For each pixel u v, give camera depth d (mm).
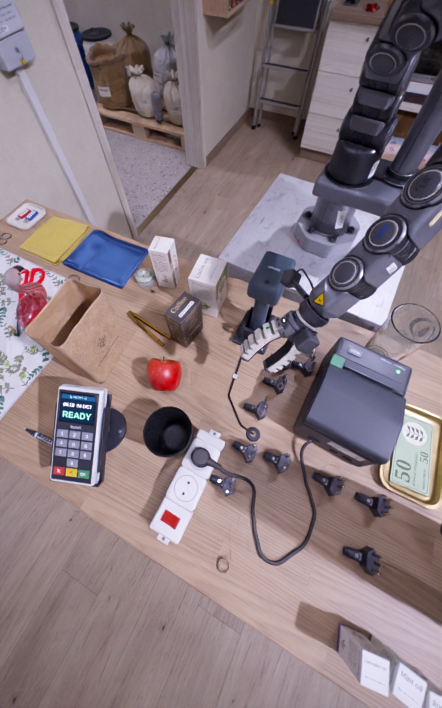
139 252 816
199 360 661
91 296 566
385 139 543
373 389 499
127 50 2616
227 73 2264
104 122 2849
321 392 492
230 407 609
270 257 554
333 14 1746
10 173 1148
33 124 1152
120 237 852
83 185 1479
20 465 565
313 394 527
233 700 1037
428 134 543
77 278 782
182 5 1681
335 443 498
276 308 723
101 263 799
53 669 1084
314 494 531
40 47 1069
